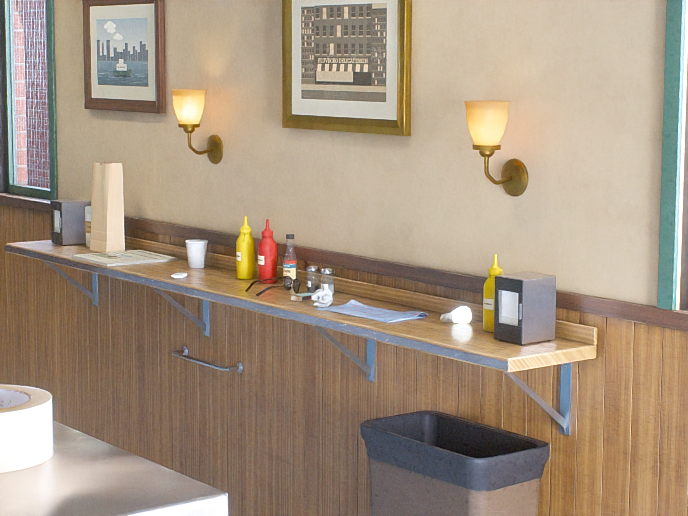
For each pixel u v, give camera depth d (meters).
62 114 6.205
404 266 4.508
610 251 3.870
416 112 4.434
